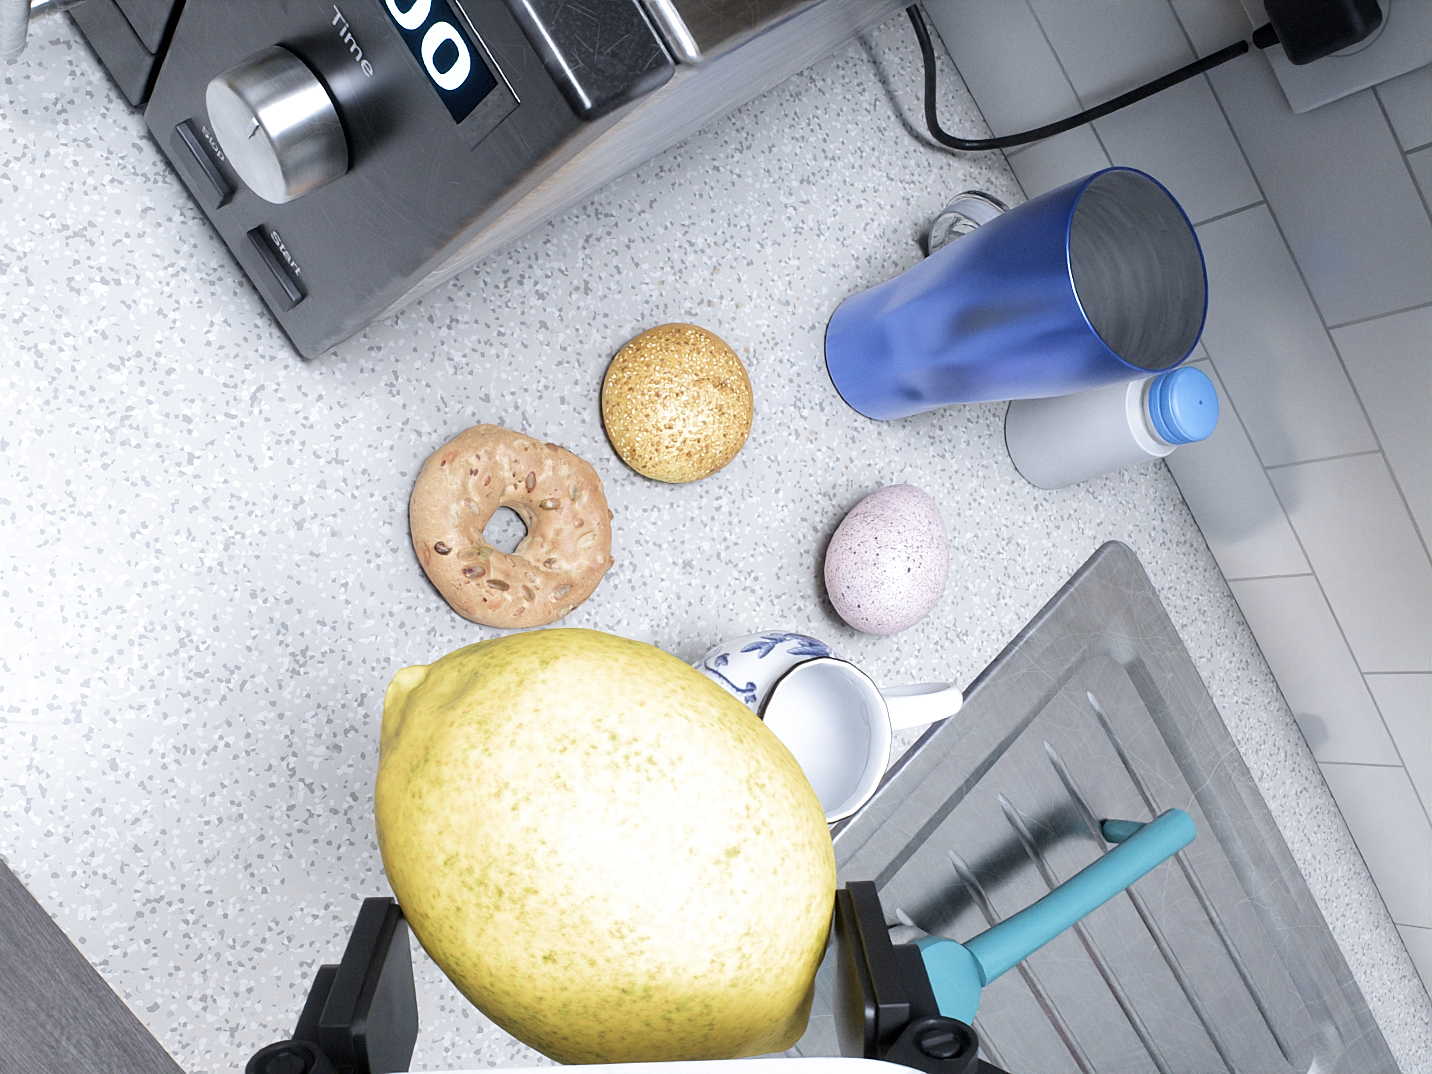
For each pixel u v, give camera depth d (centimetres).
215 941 47.7
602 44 28.5
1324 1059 83.1
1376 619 74.1
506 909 20.8
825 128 66.7
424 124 33.1
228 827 48.3
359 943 22.1
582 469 54.6
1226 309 69.1
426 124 33.0
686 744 21.7
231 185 44.6
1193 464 77.2
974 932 68.1
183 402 48.7
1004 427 71.7
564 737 21.3
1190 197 66.5
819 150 66.3
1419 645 73.0
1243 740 80.7
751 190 63.8
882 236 68.1
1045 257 50.8
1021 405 71.0
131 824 46.5
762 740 23.3
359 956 21.7
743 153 63.7
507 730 21.4
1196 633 79.1
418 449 53.6
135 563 47.4
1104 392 66.5
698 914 21.0
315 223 41.5
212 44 39.1
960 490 69.5
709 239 62.2
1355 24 52.2
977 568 69.7
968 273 55.0
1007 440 71.4
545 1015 21.4
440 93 31.5
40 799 44.9
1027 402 70.8
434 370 54.3
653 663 23.0
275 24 35.5
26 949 121.5
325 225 41.1
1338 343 65.4
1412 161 57.2
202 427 49.1
